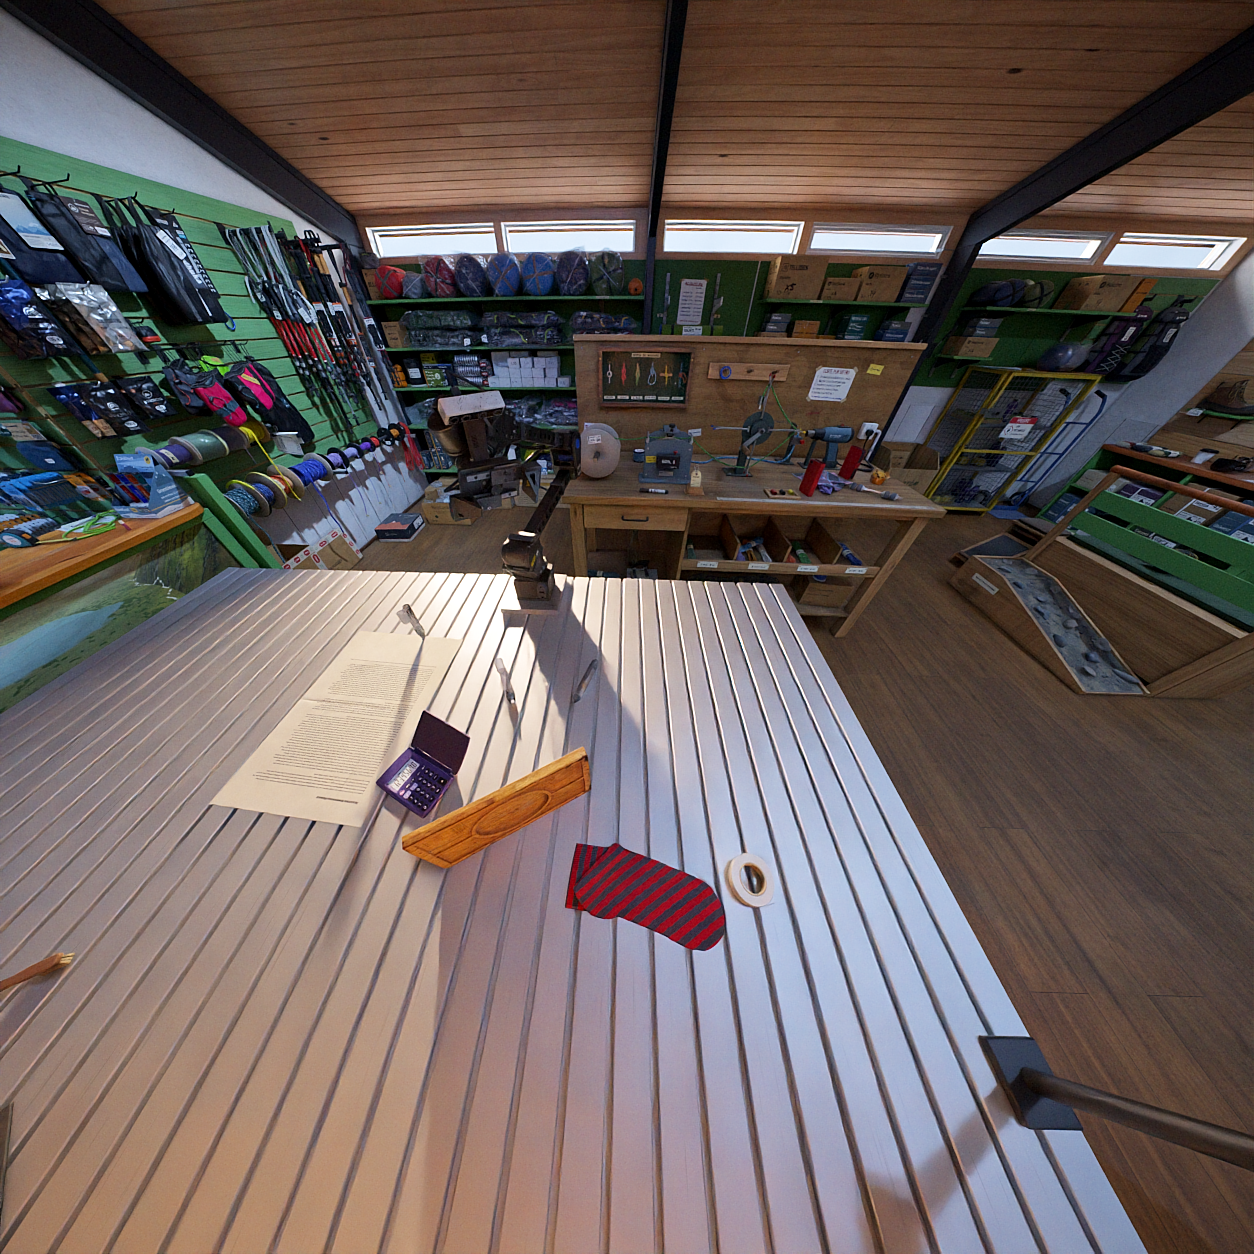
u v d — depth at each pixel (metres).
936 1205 0.272
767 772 0.573
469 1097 0.325
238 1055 0.335
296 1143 0.296
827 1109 0.313
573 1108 0.315
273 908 0.428
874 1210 0.272
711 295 2.603
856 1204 0.274
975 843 1.192
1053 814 1.258
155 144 1.389
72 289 1.115
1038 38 1.227
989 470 3.003
